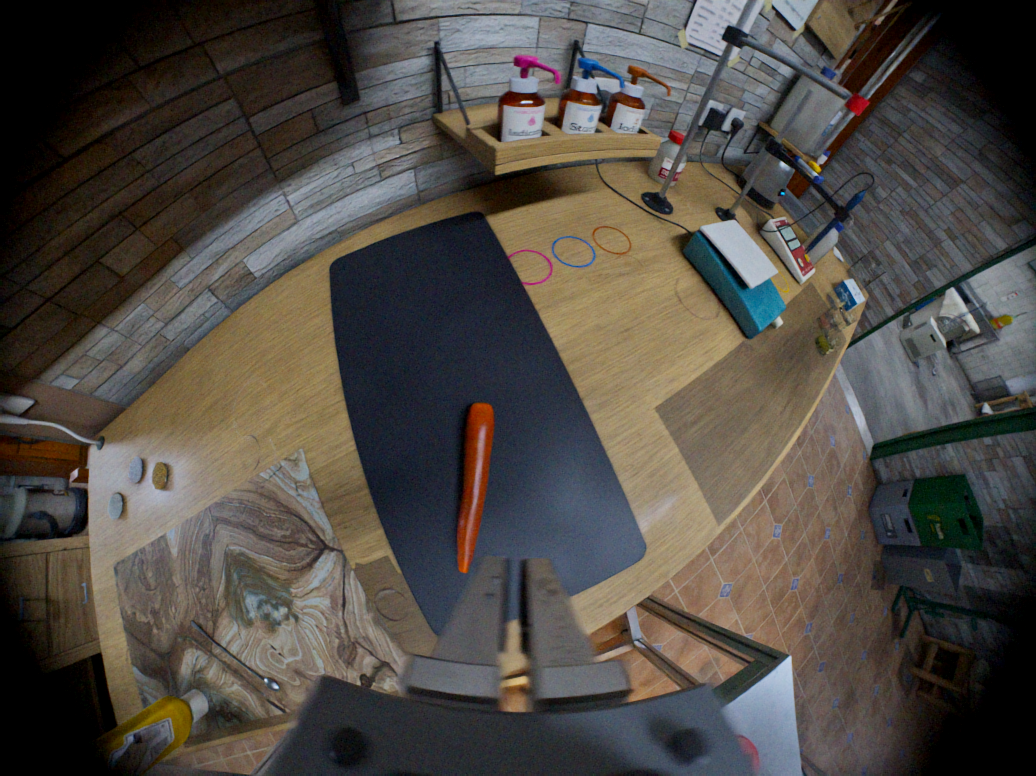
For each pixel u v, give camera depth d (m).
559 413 0.350
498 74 0.287
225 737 0.136
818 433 1.379
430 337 0.368
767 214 0.536
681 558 0.306
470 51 0.232
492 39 0.224
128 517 0.215
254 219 0.283
